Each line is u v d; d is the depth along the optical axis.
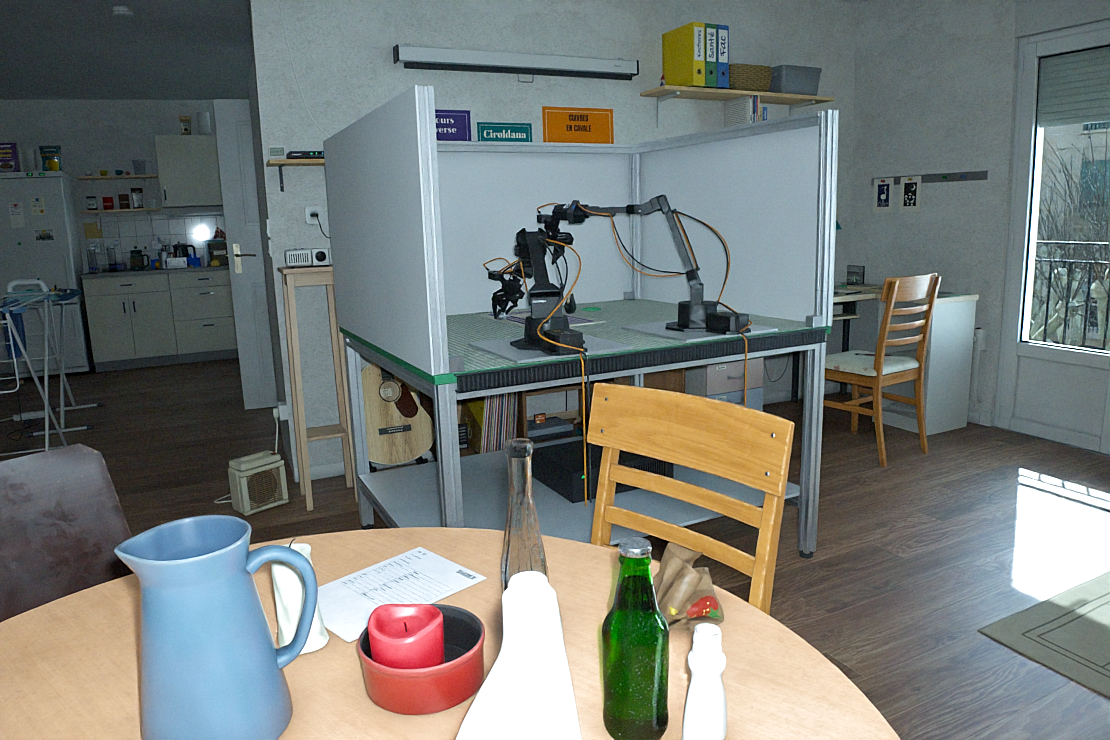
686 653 0.788
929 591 2.323
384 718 0.696
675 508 2.482
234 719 0.627
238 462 3.135
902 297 3.398
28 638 0.840
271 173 3.295
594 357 2.026
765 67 4.050
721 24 4.157
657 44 4.006
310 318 3.473
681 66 3.883
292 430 3.521
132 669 0.779
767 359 4.616
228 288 6.956
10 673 0.769
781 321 2.569
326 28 3.289
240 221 4.801
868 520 2.893
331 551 1.068
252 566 0.657
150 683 0.620
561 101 3.826
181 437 4.406
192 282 6.813
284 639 0.807
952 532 2.745
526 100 3.745
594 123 3.923
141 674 0.633
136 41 4.794
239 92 6.818
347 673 0.770
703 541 1.221
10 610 1.171
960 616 2.166
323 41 3.293
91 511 1.268
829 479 3.362
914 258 4.403
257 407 5.040
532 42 3.707
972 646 2.009
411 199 1.825
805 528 2.574
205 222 7.287
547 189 3.157
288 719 0.681
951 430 4.030
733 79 3.998
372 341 2.364
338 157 2.512
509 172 3.067
